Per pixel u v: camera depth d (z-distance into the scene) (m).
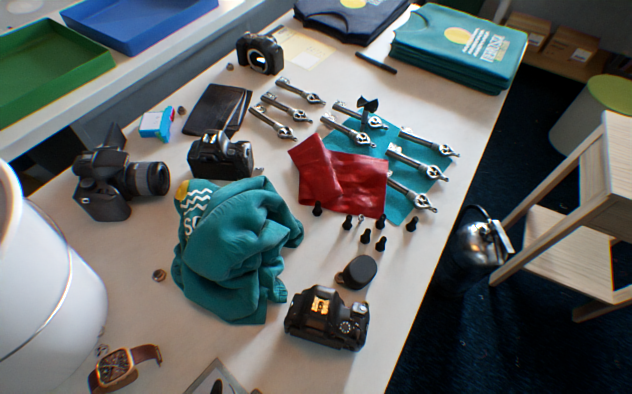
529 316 1.380
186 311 0.527
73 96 0.683
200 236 0.479
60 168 1.108
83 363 0.478
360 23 1.011
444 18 1.014
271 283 0.531
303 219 0.638
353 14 1.034
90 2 0.838
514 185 1.786
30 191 1.237
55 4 0.884
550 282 1.474
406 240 0.625
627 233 0.951
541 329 1.352
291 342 0.510
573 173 1.862
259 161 0.715
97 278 0.520
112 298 0.532
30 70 0.718
